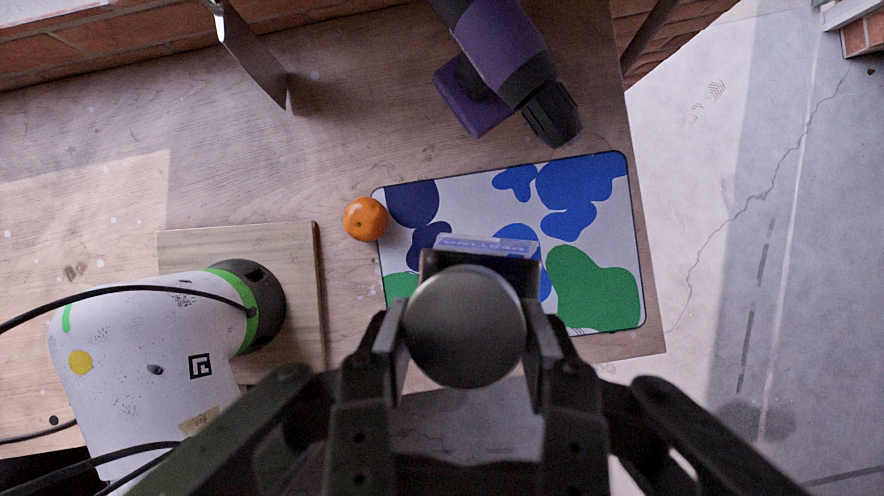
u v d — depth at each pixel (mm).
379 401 80
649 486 86
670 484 86
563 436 70
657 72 1393
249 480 80
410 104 573
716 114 1390
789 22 1363
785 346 1416
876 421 1412
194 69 587
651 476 88
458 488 67
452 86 496
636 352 574
